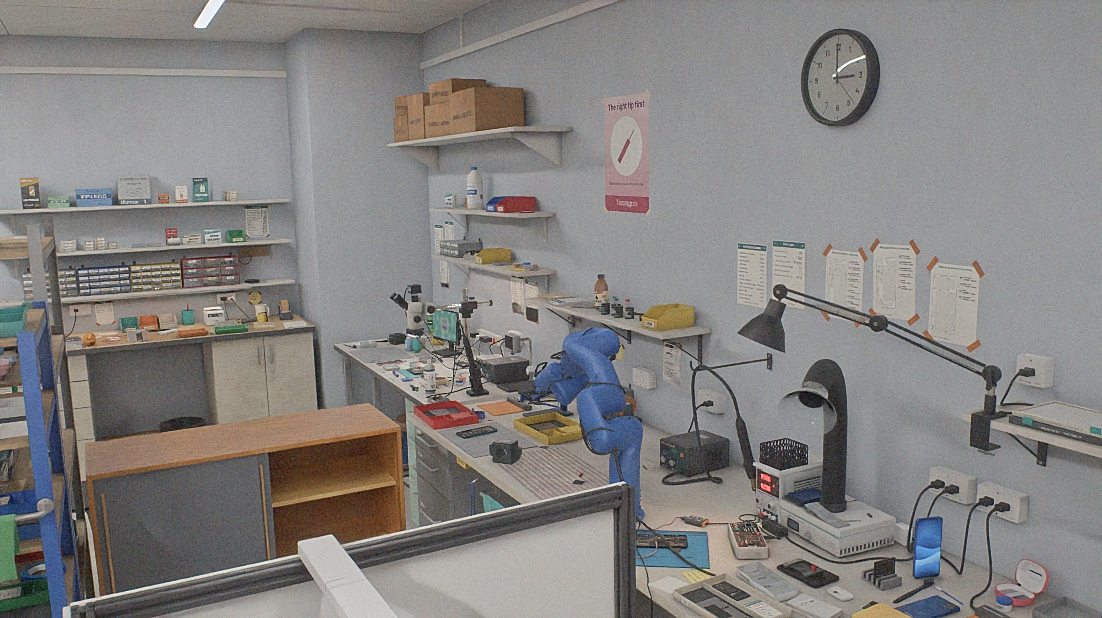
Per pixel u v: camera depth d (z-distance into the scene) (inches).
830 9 101.63
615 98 144.75
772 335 93.41
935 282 92.16
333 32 212.37
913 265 94.52
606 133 148.25
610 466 104.35
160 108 219.76
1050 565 82.89
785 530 98.73
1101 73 74.55
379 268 225.05
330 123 214.76
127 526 116.14
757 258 116.97
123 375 223.27
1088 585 79.57
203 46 222.66
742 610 81.92
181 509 119.28
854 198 101.15
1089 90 75.65
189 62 221.59
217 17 192.11
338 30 212.86
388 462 137.97
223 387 211.97
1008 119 82.92
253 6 181.36
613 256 149.85
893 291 97.28
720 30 119.56
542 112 168.24
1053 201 79.66
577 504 39.46
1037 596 82.82
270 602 33.80
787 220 111.40
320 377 226.49
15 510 88.09
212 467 120.64
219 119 226.69
